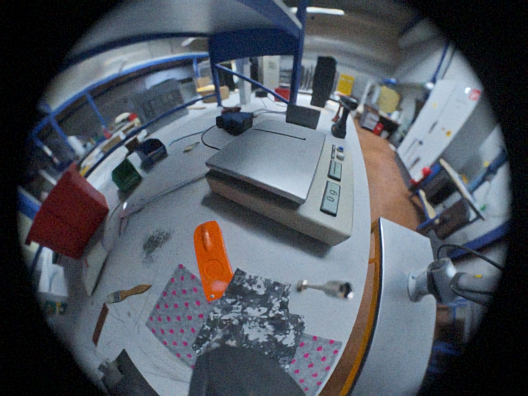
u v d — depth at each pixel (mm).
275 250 226
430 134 866
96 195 229
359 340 507
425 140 1005
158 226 247
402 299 160
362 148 2149
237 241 236
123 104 3021
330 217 187
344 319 143
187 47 3702
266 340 122
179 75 4792
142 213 266
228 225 255
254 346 118
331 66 558
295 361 105
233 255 220
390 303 165
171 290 167
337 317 147
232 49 443
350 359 416
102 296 114
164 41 2376
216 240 200
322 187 224
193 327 134
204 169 360
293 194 176
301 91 1691
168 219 259
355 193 306
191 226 251
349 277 187
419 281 150
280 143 258
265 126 316
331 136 511
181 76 4949
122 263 180
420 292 134
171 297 160
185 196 299
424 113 911
